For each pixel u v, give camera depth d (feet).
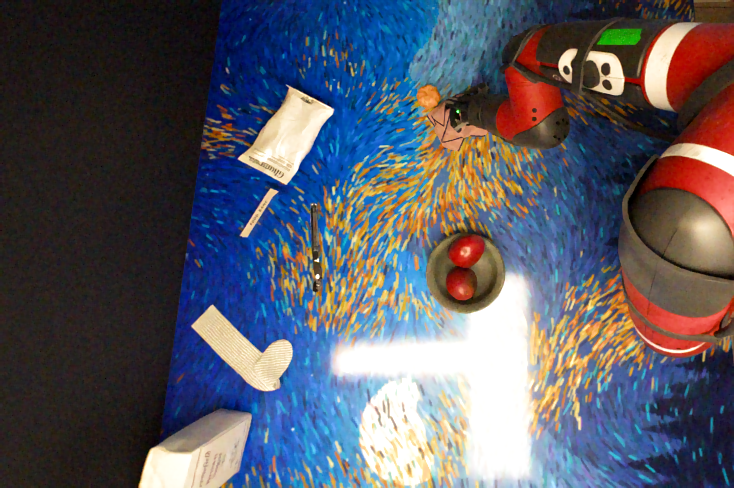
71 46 2.202
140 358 2.658
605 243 3.188
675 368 3.021
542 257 3.151
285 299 3.031
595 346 3.034
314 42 3.446
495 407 2.930
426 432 2.884
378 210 3.183
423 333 3.014
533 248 3.163
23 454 1.970
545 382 2.974
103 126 2.392
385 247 3.129
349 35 3.469
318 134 3.289
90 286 2.313
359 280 3.075
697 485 2.872
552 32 1.720
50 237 2.095
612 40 1.416
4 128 1.890
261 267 3.071
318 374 2.936
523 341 3.025
